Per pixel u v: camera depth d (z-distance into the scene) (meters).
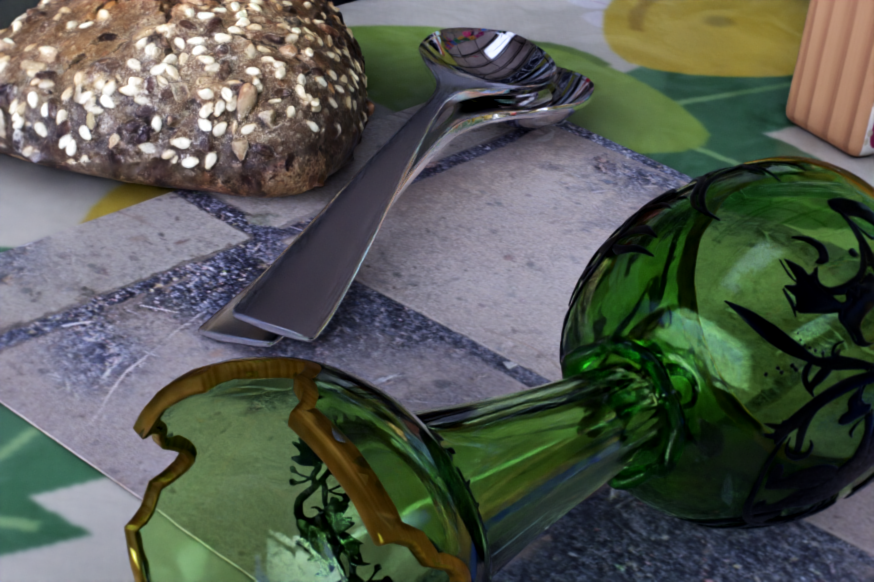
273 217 0.488
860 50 0.559
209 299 0.448
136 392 0.409
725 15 0.665
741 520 0.370
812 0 0.571
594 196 0.523
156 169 0.481
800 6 0.685
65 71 0.486
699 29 0.649
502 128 0.554
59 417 0.397
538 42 0.619
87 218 0.476
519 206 0.512
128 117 0.479
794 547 0.391
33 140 0.483
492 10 0.638
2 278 0.443
